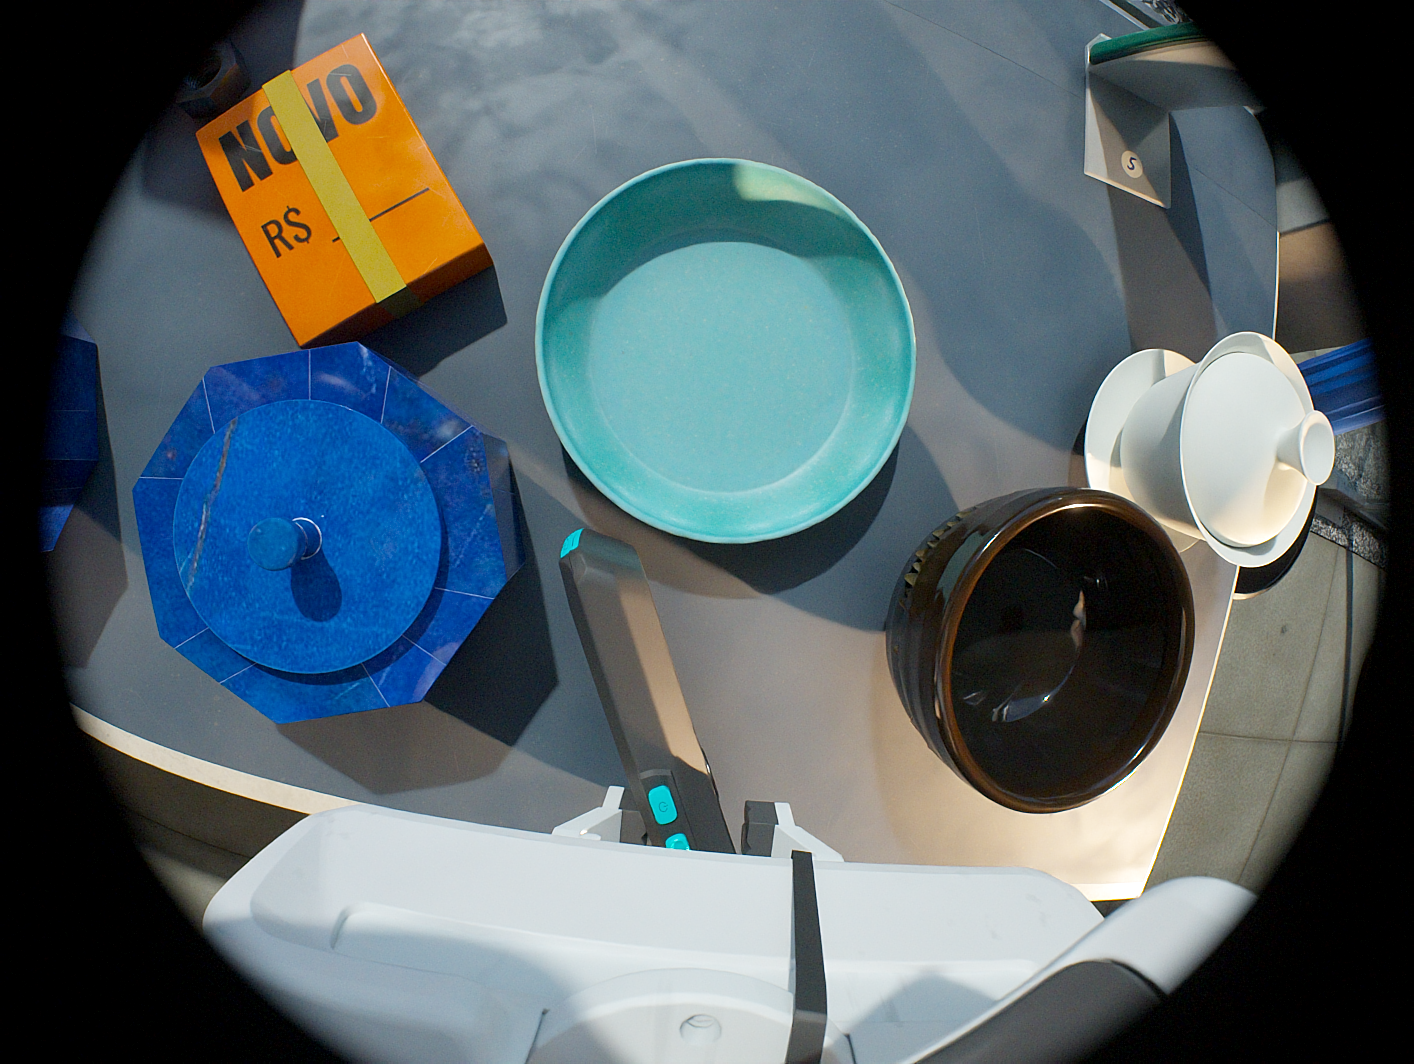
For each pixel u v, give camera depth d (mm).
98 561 198
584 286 220
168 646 205
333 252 193
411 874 119
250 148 185
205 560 162
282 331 210
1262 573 427
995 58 263
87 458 189
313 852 117
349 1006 74
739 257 238
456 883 119
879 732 261
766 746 252
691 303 235
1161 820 298
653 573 240
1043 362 271
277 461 165
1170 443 223
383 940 101
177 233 200
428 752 226
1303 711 1074
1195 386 218
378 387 175
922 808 267
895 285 230
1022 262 268
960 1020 93
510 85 223
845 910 125
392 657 178
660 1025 82
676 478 236
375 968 81
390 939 102
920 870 142
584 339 225
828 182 249
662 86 234
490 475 185
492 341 226
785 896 128
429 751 226
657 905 121
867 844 263
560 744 235
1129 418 255
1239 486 209
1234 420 208
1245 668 1022
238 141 184
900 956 110
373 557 172
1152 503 244
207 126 181
